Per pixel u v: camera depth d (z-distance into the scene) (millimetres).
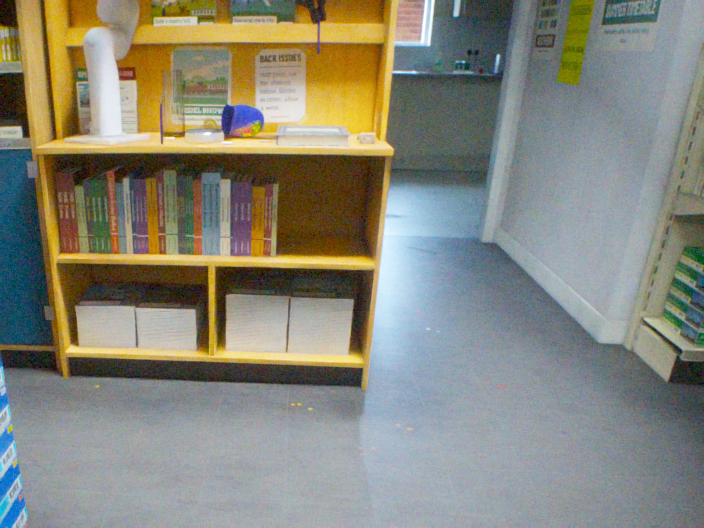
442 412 2199
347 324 2296
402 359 2577
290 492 1808
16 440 2061
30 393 2345
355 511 1732
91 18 2214
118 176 2196
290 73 2234
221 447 2015
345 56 2189
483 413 2192
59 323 2349
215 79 2270
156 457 1969
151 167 2442
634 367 2516
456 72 6531
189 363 2403
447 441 2036
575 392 2326
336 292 2315
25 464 1941
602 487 1814
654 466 1904
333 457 1961
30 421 2167
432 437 2057
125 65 2278
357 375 2353
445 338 2765
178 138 2181
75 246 2275
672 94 2254
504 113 3805
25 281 2337
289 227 2495
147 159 2429
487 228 4141
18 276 2331
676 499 1759
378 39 2079
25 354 2513
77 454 1987
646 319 2571
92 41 1966
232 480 1861
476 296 3246
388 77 2026
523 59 3664
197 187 2138
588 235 2877
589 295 2855
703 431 2082
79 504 1768
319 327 2313
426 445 2016
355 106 2263
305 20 2149
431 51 6774
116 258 2224
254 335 2355
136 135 2157
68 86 2251
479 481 1846
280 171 2399
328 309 2278
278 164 2388
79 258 2234
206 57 2238
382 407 2232
